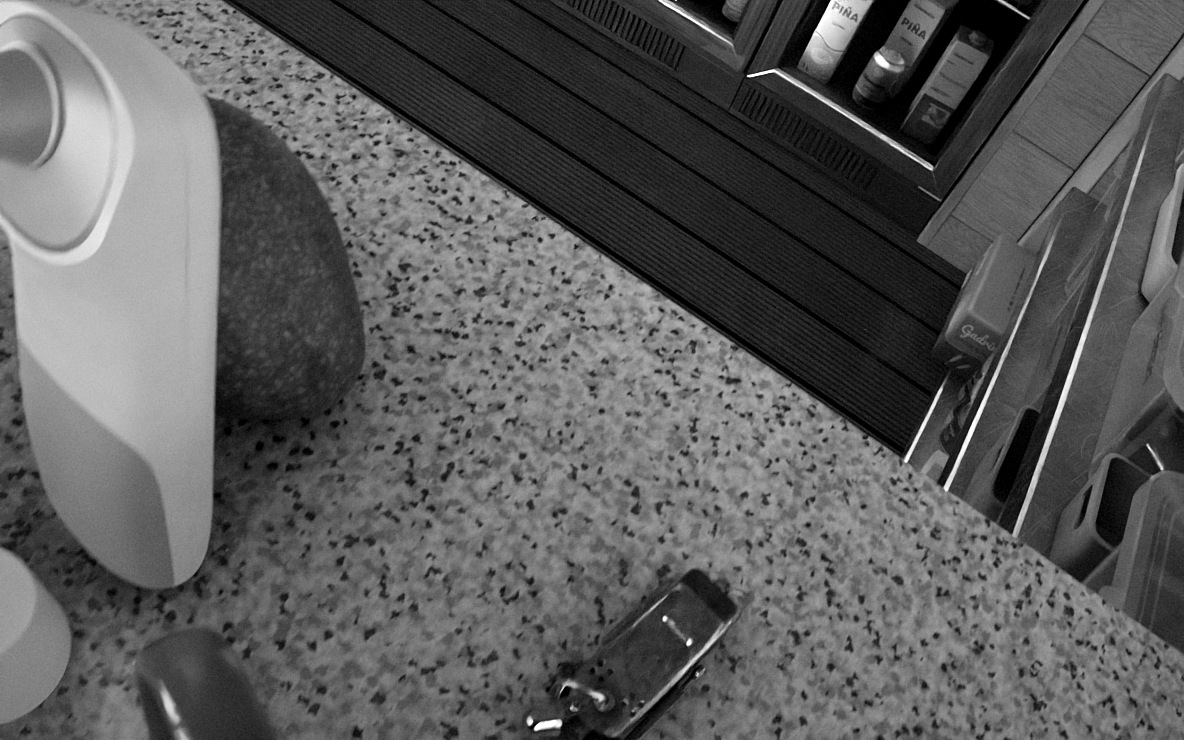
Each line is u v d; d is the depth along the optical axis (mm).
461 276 341
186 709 154
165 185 146
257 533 265
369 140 369
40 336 178
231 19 391
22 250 163
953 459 1256
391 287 330
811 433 341
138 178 140
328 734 239
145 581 230
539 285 348
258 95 368
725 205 1917
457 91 1909
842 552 314
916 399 1740
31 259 161
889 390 1737
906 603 309
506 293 342
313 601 258
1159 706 311
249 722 155
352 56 1890
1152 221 1232
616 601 283
